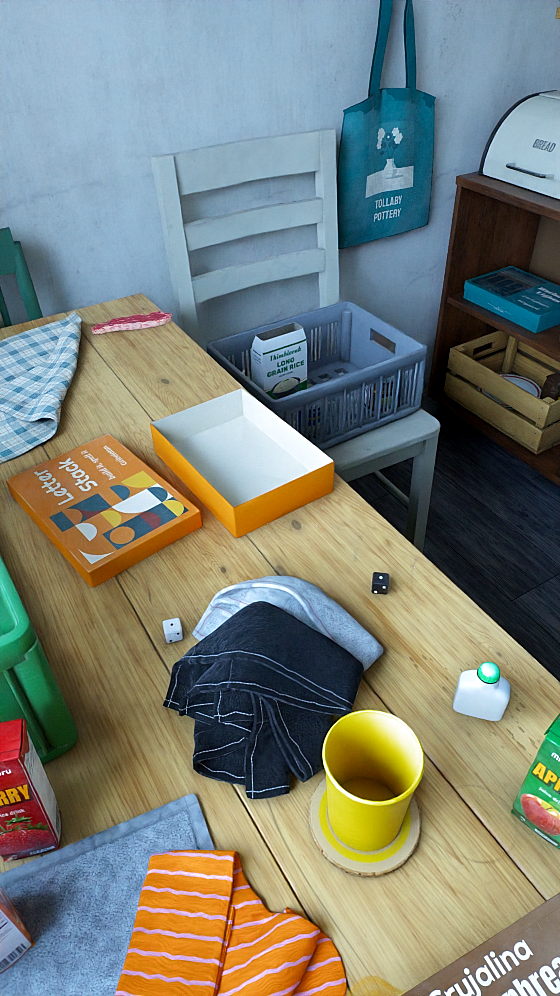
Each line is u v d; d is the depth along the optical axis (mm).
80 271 1386
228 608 661
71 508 796
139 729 603
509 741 586
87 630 689
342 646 632
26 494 818
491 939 369
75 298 1413
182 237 1370
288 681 569
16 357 1124
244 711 561
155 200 1383
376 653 633
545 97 1640
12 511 831
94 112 1232
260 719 556
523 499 1938
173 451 848
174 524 772
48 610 710
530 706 611
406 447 1450
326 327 1550
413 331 2000
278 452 904
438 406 2239
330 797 487
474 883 500
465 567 1743
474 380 1973
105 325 1185
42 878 506
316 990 450
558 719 471
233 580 736
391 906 490
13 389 1042
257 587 657
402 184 1622
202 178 1347
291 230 1591
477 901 491
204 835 528
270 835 531
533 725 597
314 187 1557
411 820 530
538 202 1542
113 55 1195
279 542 779
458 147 1704
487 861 512
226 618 665
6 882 504
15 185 1233
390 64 1480
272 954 452
